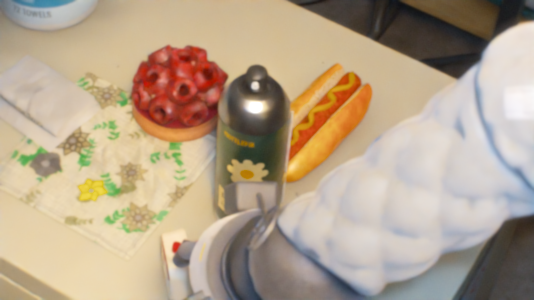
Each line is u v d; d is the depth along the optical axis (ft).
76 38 4.273
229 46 4.294
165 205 3.823
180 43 4.288
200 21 4.365
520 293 7.906
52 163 3.901
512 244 8.158
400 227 1.957
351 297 2.337
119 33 4.302
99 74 4.169
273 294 2.334
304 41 4.333
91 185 3.854
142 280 3.641
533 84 1.601
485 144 1.723
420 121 1.917
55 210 3.782
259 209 2.740
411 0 8.211
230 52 4.275
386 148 1.966
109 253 3.696
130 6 4.393
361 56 4.303
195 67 3.892
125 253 3.696
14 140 3.957
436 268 3.737
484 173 1.750
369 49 4.328
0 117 4.017
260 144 3.429
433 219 1.906
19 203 3.795
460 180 1.795
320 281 2.292
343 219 2.086
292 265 2.293
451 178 1.814
